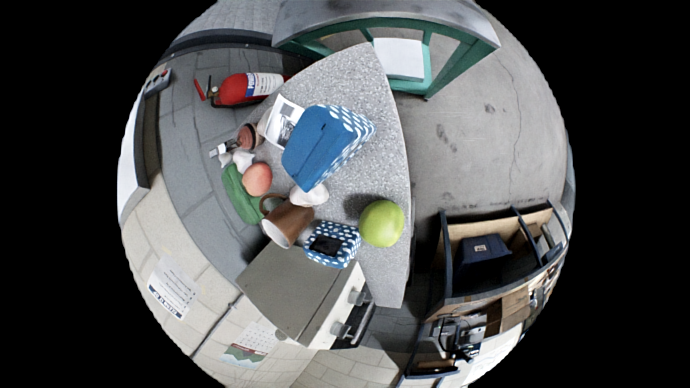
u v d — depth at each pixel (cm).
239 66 32.1
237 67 31.4
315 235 26.3
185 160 22.5
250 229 50.0
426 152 91.8
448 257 66.8
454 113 66.0
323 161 12.0
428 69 45.2
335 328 18.2
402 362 36.7
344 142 10.3
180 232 19.2
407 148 97.2
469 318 44.1
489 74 28.0
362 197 23.5
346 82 15.0
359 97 15.6
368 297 38.6
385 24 8.0
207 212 32.1
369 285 40.5
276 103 11.0
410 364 30.4
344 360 51.6
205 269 25.3
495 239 62.7
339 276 28.3
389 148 17.8
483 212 85.2
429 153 91.0
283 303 22.3
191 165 25.4
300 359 43.2
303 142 12.0
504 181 61.6
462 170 83.0
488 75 29.3
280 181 30.6
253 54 35.5
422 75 43.7
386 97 14.3
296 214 25.8
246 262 44.4
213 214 34.5
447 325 41.5
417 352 41.6
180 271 13.7
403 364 34.1
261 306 20.8
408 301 99.9
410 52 37.9
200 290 18.7
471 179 81.5
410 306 93.4
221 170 38.5
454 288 86.3
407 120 86.3
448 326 42.4
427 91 51.4
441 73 23.3
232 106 31.1
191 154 24.8
